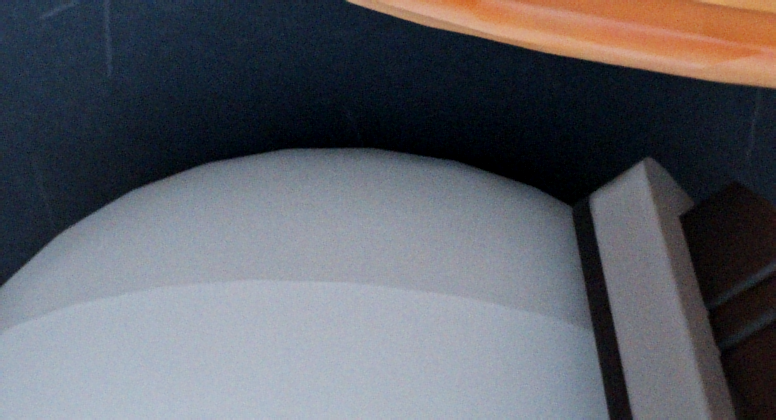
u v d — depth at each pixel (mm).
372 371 96
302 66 130
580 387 100
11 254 155
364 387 96
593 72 127
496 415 97
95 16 128
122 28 128
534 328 101
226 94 133
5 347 107
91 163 142
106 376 99
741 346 85
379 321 99
